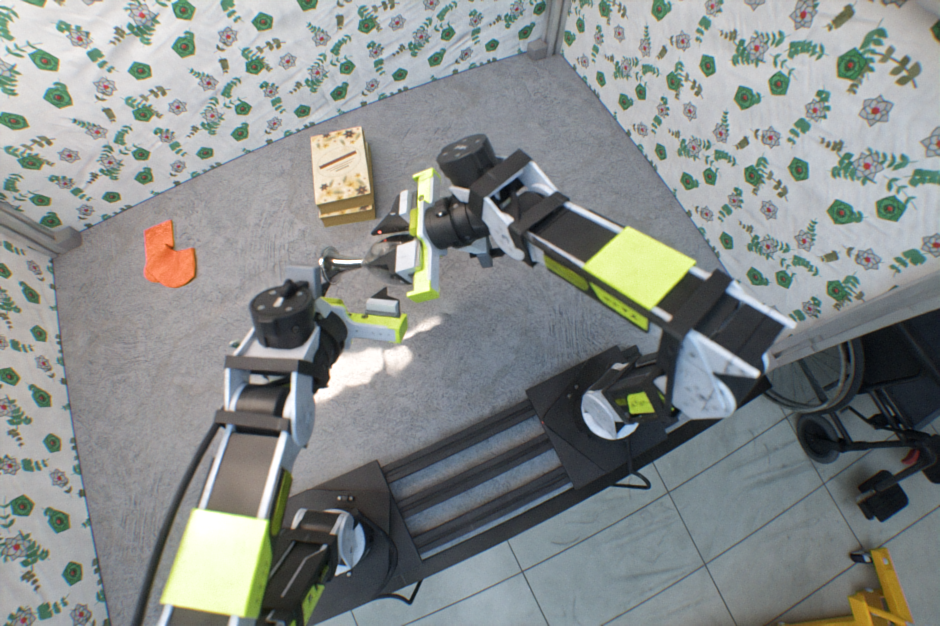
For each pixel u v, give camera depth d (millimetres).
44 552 619
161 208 947
